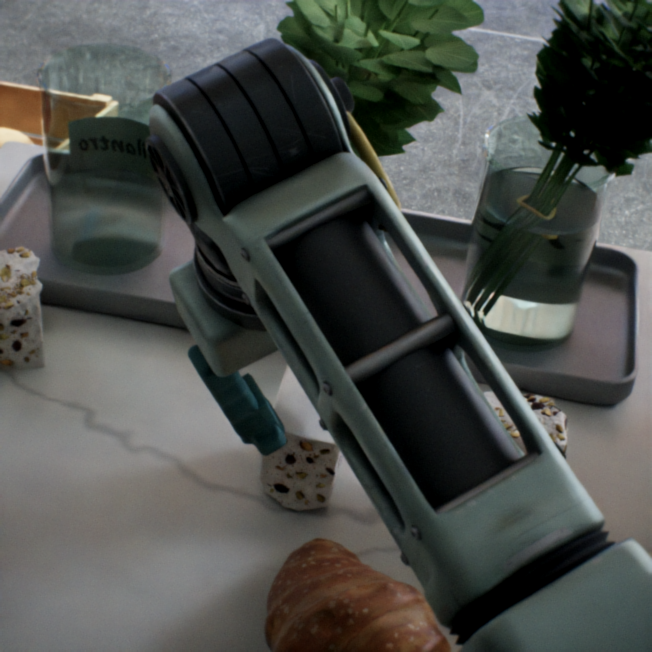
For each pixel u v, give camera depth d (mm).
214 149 531
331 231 531
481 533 480
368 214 548
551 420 770
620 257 973
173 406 838
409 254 525
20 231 961
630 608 465
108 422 822
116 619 708
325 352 505
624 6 832
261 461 807
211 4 3359
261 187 541
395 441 509
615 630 462
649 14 848
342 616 653
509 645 461
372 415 496
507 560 474
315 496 769
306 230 529
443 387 510
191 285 638
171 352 878
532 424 498
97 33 3190
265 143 536
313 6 762
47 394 837
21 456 794
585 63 820
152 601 719
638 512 801
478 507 484
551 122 839
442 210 2730
